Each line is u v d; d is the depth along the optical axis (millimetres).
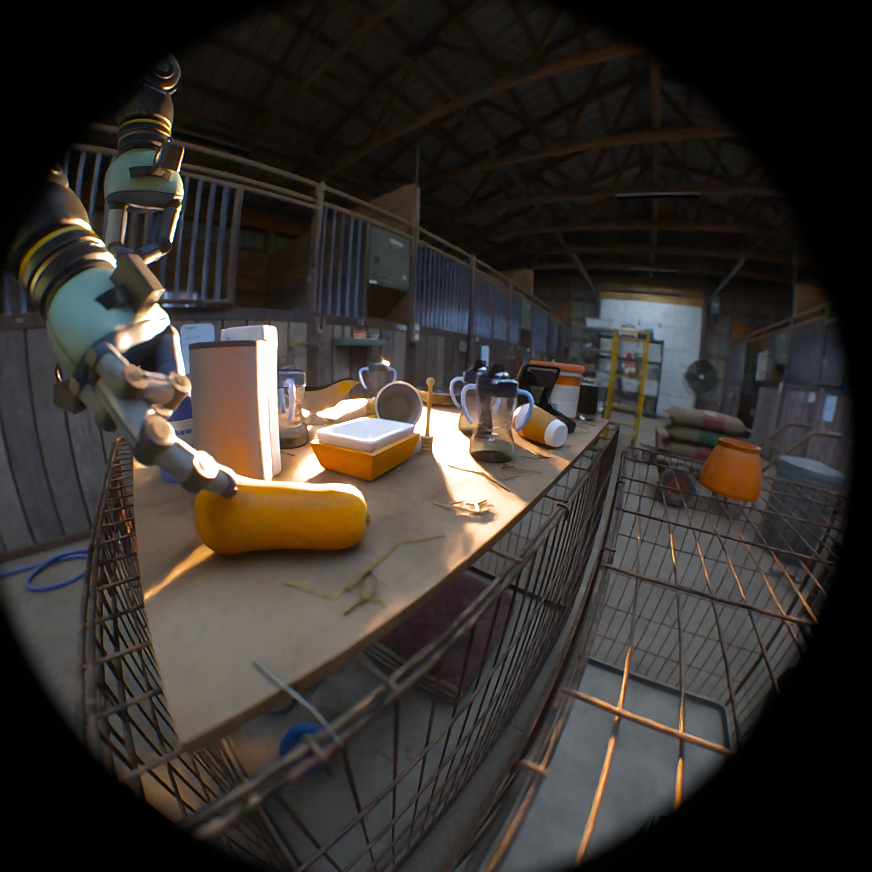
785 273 3526
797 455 2375
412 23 1966
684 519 1753
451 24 1928
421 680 785
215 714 90
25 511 909
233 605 156
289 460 416
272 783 77
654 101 1579
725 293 5342
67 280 103
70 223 102
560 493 2280
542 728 118
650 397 6552
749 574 1079
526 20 1904
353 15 1236
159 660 106
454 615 1006
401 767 543
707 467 430
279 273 4703
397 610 171
